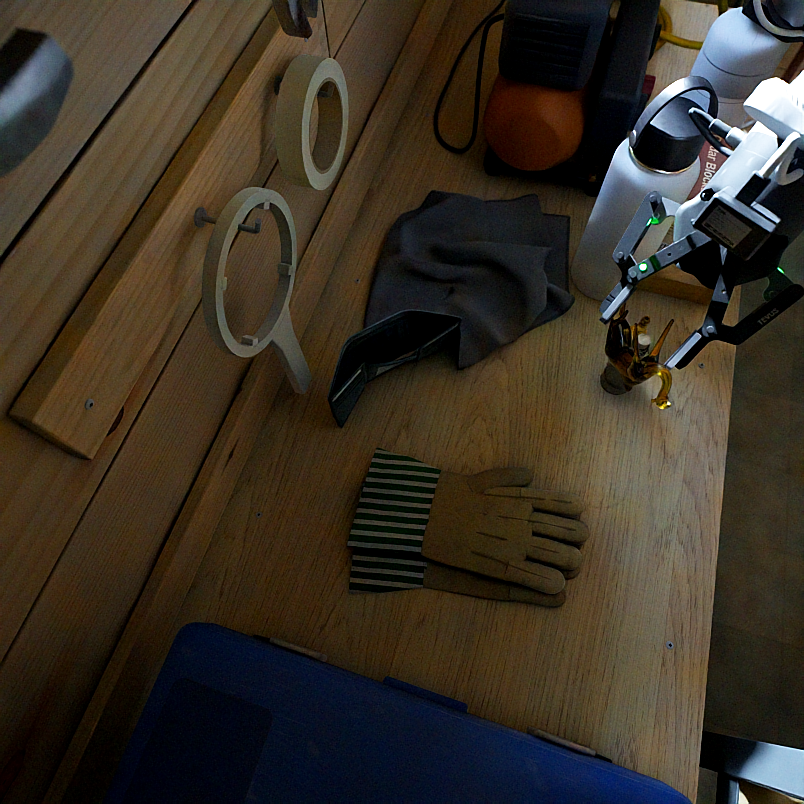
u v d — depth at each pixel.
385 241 0.794
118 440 0.463
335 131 0.575
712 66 0.703
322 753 0.402
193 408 0.567
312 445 0.691
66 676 0.481
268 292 0.663
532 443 0.685
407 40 0.895
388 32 0.820
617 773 0.400
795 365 1.727
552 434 0.689
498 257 0.738
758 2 0.560
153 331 0.434
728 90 0.711
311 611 0.612
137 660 0.552
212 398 0.600
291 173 0.528
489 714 0.567
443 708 0.427
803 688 1.368
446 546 0.616
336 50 0.666
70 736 0.511
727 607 1.447
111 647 0.538
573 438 0.687
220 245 0.431
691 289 0.744
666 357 0.729
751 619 1.434
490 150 0.847
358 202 0.830
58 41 0.314
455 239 0.814
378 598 0.616
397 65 0.871
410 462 0.655
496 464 0.675
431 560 0.626
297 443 0.693
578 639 0.594
